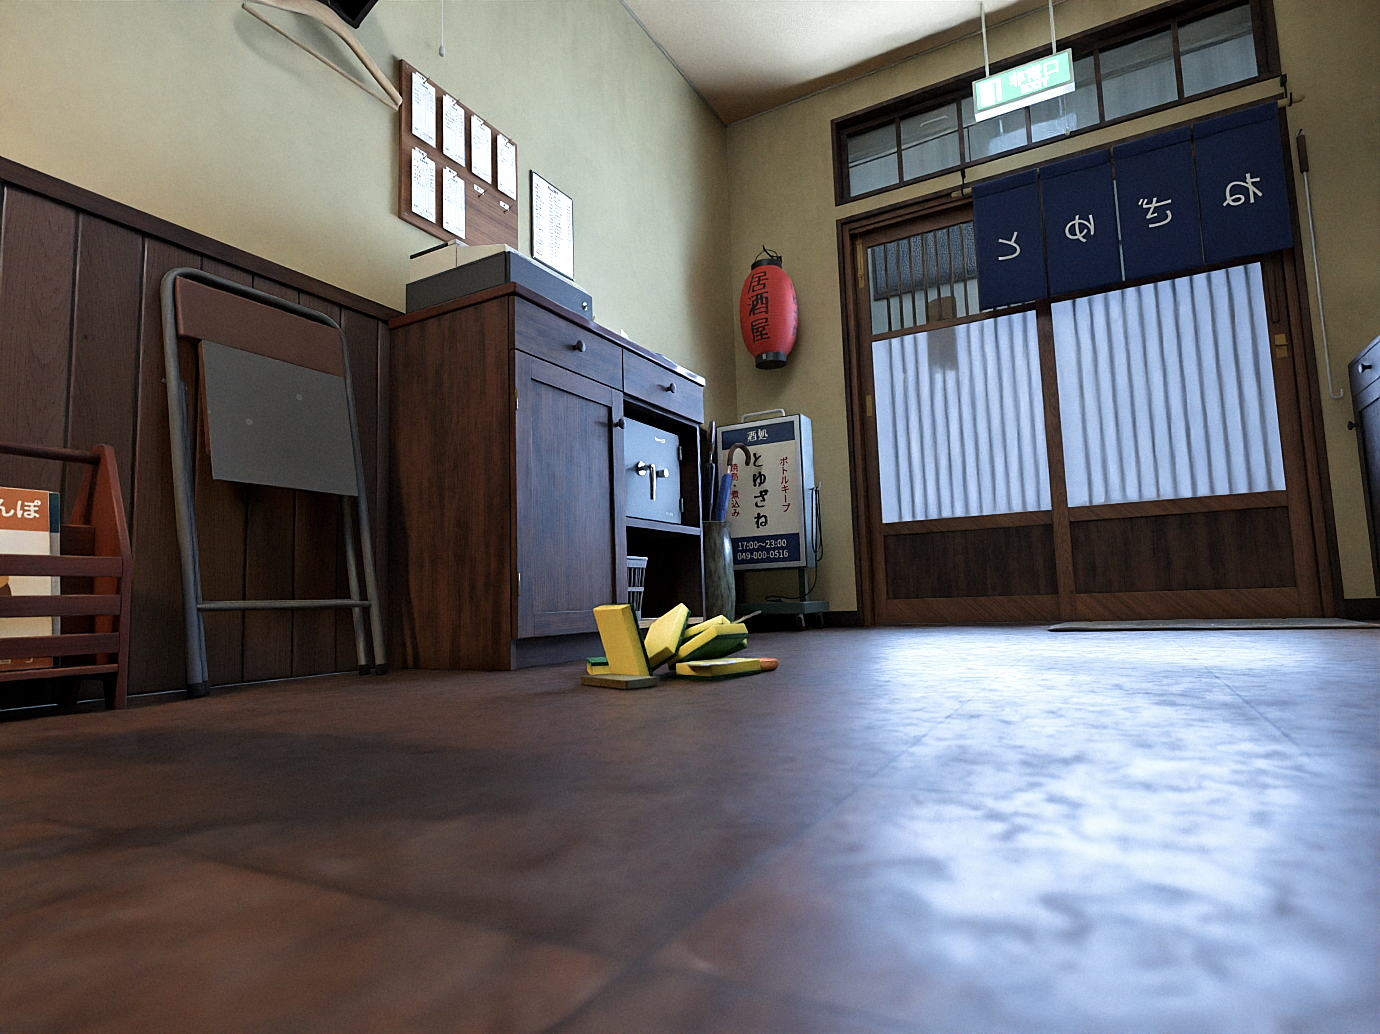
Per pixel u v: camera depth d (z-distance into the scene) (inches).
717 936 12.34
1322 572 105.25
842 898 13.72
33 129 52.32
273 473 60.19
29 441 50.79
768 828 18.06
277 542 65.42
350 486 66.21
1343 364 105.29
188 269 59.85
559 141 105.99
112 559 46.87
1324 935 11.67
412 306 76.35
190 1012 10.51
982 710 34.99
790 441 129.58
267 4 66.43
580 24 112.91
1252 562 110.22
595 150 113.82
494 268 71.05
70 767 28.57
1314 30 109.62
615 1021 9.92
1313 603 106.17
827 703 39.00
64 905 14.64
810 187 147.14
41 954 12.51
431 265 75.62
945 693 41.36
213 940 12.83
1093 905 13.05
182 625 58.23
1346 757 23.32
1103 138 122.28
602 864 15.94
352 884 15.25
